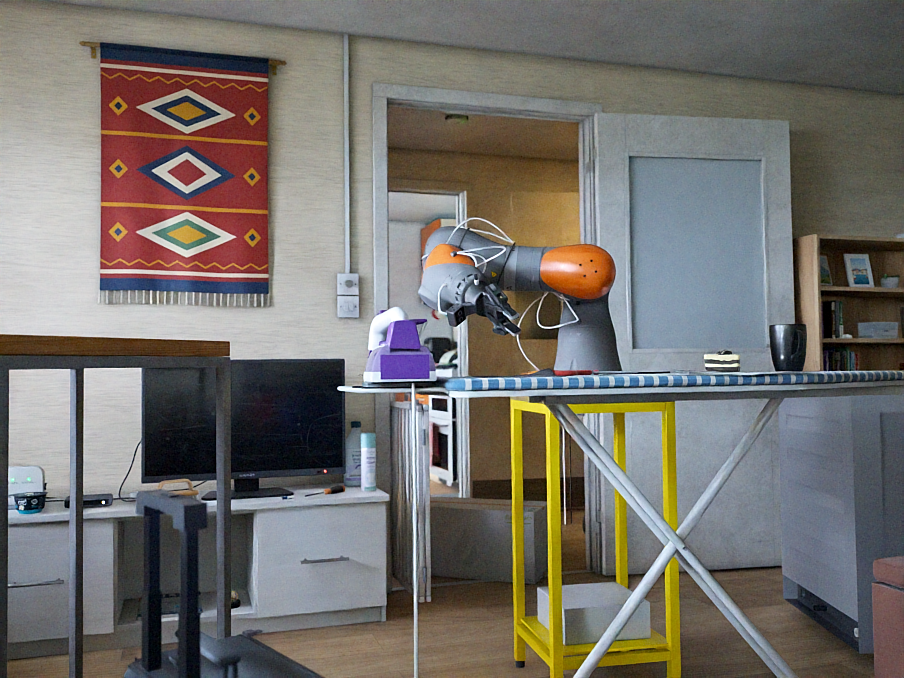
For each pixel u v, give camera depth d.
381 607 3.058
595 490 3.741
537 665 2.588
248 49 3.354
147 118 3.205
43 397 3.080
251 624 2.929
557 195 5.430
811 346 3.816
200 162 3.257
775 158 3.860
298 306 3.374
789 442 3.068
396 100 3.533
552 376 1.589
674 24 3.420
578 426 1.744
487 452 5.287
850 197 4.235
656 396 1.792
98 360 1.591
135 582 3.120
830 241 3.908
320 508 2.985
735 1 3.210
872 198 4.277
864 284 4.000
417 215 7.636
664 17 3.350
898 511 2.565
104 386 3.144
